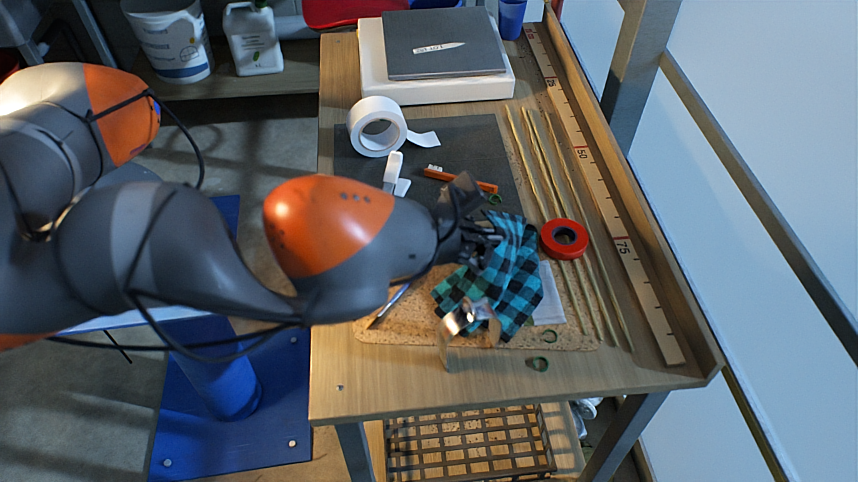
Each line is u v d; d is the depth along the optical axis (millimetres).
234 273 599
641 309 934
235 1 2518
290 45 2547
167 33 2169
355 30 1792
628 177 1072
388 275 633
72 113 802
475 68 1249
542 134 1231
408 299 949
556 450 1442
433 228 704
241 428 1671
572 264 997
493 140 1216
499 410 1509
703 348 854
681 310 910
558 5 1599
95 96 849
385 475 1402
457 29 1353
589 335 905
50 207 728
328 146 1205
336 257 582
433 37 1330
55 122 775
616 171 1118
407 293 957
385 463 1351
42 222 739
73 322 600
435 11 1407
